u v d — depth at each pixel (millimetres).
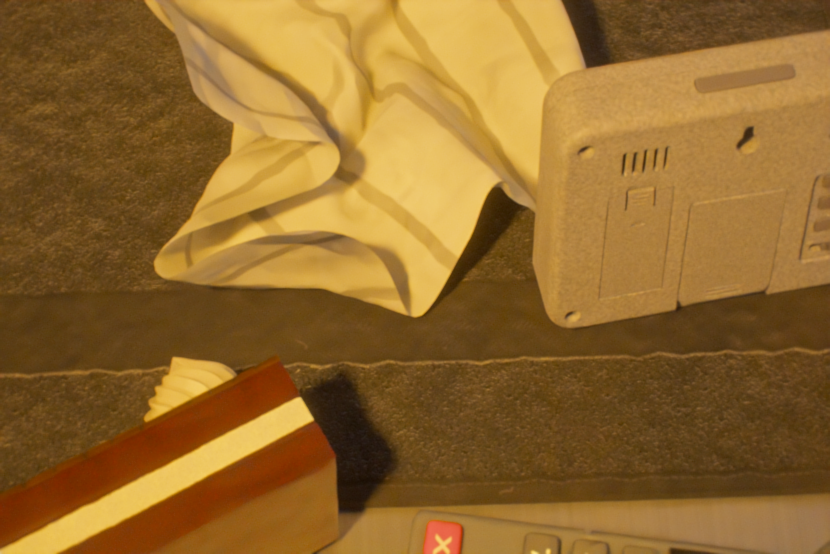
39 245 846
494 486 786
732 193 783
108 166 868
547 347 820
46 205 857
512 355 818
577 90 755
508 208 857
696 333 824
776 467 791
